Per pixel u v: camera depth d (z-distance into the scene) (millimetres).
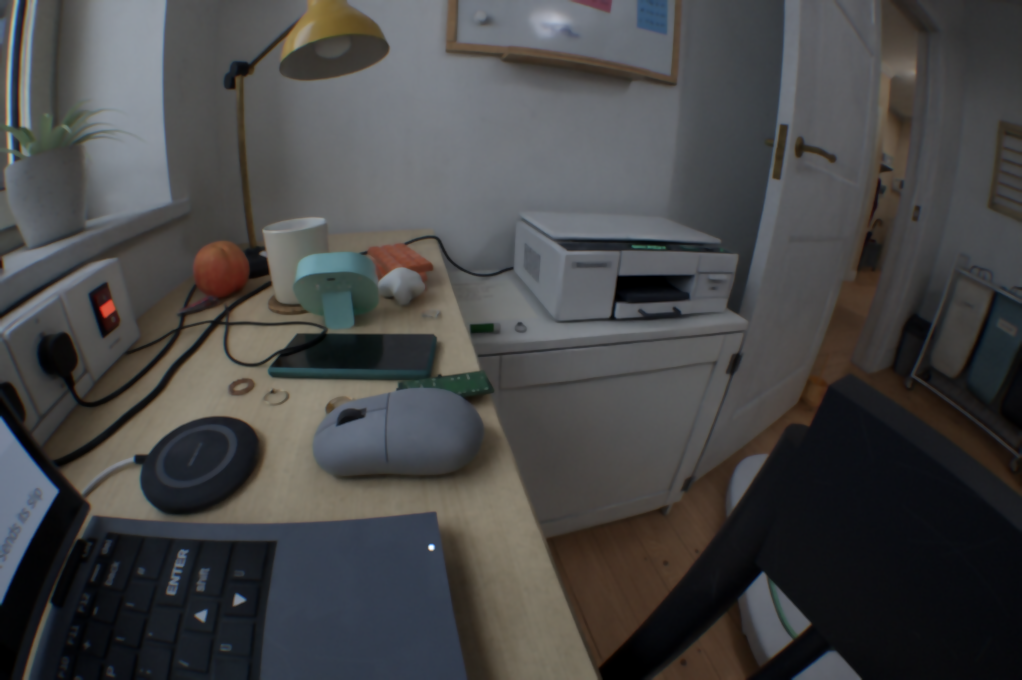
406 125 769
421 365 328
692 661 657
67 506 115
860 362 1884
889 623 65
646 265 677
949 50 972
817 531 96
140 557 125
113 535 129
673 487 957
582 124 862
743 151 994
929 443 67
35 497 95
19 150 274
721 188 1033
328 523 174
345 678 108
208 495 182
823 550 93
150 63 387
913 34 1685
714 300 757
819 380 1489
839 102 776
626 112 871
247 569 140
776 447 119
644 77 780
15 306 190
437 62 722
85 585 99
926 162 1278
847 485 87
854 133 899
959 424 1330
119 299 310
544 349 646
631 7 733
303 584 142
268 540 158
